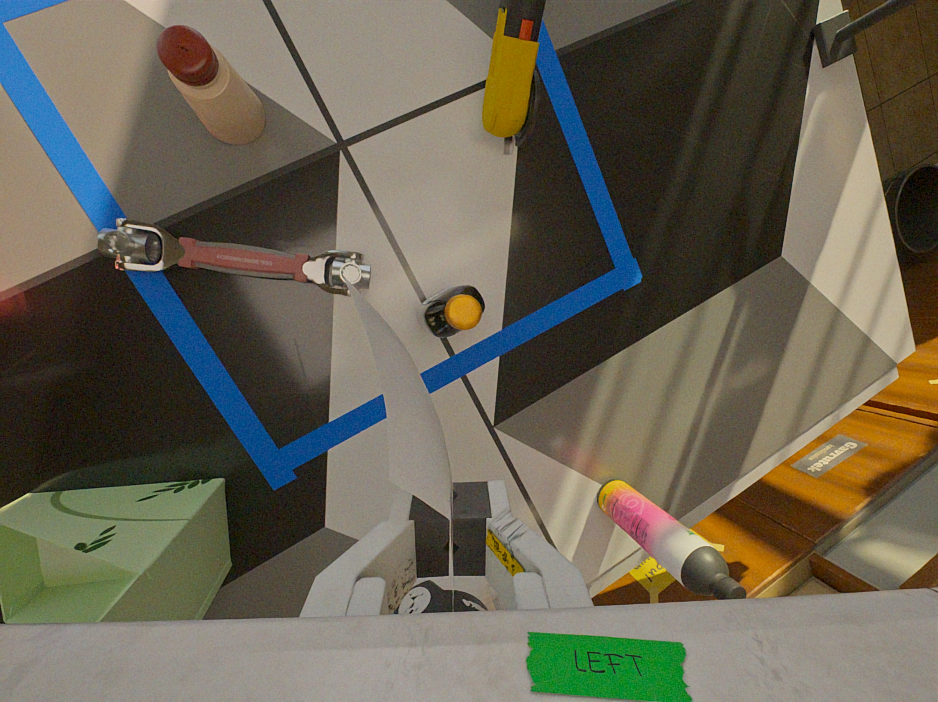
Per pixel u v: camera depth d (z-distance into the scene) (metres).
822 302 0.622
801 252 0.598
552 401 0.526
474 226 0.470
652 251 0.534
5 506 0.367
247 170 0.405
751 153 0.553
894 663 0.051
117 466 0.410
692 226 0.544
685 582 0.399
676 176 0.528
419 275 0.462
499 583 0.090
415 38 0.428
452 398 0.491
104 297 0.388
